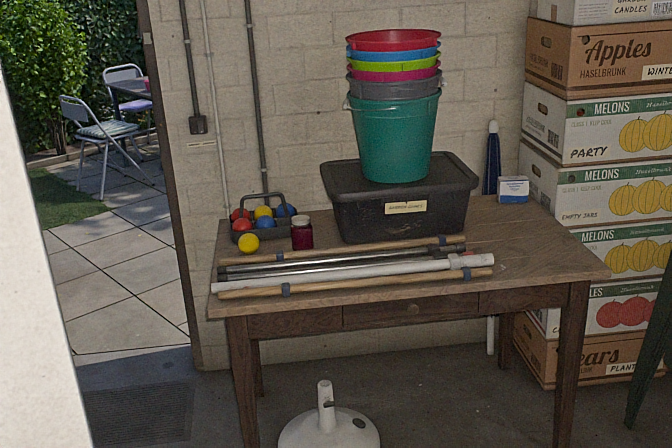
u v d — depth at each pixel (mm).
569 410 2248
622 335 2650
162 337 3256
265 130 2592
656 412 2566
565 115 2272
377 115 2136
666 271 2222
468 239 2261
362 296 1950
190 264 2775
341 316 2026
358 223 2238
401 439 2505
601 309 2590
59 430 714
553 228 2305
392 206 2223
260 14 2427
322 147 2642
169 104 2516
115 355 3137
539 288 2062
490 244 2216
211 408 2736
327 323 2031
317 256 2179
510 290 2054
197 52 2454
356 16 2465
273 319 2005
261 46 2470
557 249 2153
